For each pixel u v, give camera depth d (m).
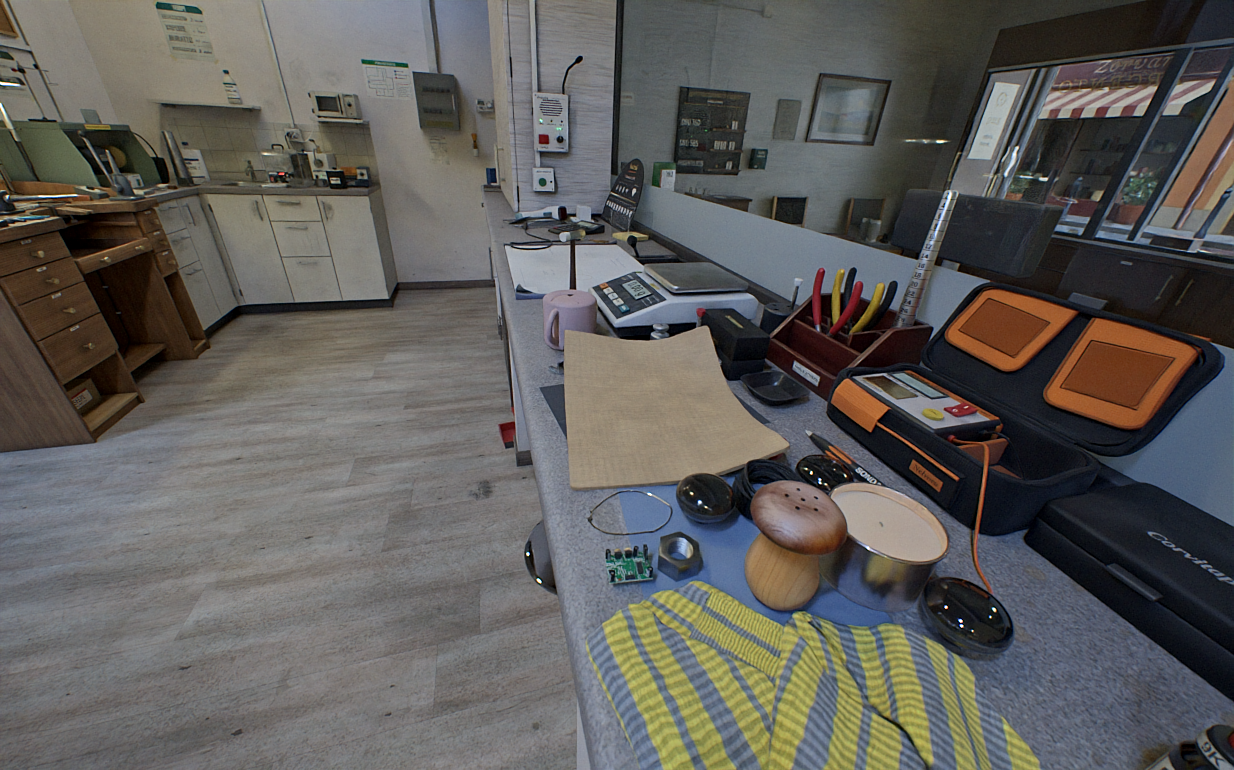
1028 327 0.469
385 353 2.924
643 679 0.247
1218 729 0.206
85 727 1.065
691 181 4.377
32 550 1.489
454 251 4.075
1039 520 0.367
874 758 0.222
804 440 0.501
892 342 0.556
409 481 1.864
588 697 0.263
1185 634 0.290
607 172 1.798
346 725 1.092
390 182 3.693
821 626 0.286
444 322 3.449
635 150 4.104
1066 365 0.435
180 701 1.121
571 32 1.554
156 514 1.648
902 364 0.552
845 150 4.672
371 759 1.035
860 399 0.483
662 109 4.007
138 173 2.844
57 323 1.853
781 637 0.284
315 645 1.257
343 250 3.348
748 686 0.252
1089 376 0.418
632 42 3.709
